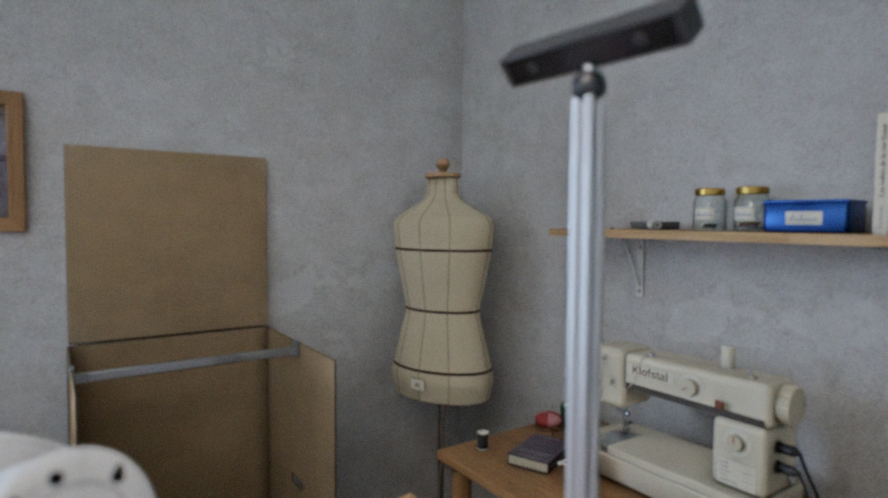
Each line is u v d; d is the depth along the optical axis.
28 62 1.376
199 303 1.587
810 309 1.162
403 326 1.787
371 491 1.969
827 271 1.135
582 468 0.453
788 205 1.050
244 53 1.664
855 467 1.102
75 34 1.428
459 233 1.631
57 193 1.420
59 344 1.435
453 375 1.651
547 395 1.786
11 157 1.342
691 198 1.372
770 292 1.226
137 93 1.511
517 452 1.309
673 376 1.129
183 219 1.559
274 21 1.711
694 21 0.386
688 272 1.382
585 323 0.448
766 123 1.225
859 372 1.093
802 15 1.163
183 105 1.577
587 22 1.624
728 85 1.292
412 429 2.055
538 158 1.797
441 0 2.050
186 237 1.564
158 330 1.530
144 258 1.506
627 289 1.530
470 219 1.638
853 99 1.092
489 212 2.003
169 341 1.546
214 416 1.621
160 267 1.529
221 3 1.622
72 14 1.422
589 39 0.431
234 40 1.647
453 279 1.656
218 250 1.614
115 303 1.470
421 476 2.086
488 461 1.319
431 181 1.744
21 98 1.345
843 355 1.115
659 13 0.386
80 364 1.431
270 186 1.724
